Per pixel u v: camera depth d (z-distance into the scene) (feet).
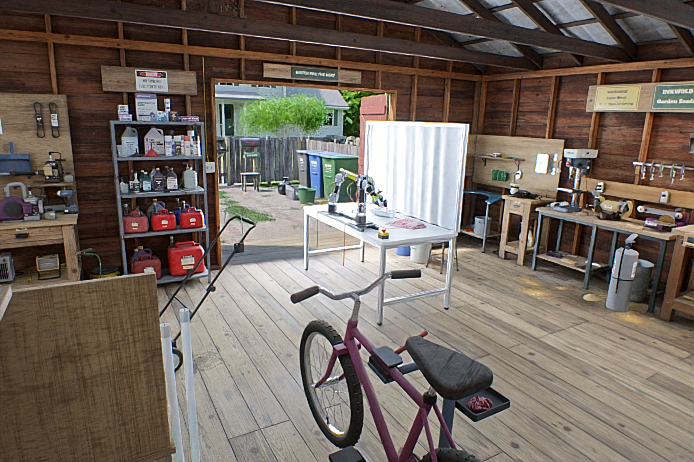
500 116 21.218
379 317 12.748
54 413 3.292
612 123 16.592
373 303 14.371
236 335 11.984
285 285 15.713
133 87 14.286
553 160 18.585
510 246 19.128
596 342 12.097
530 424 8.684
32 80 13.197
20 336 3.071
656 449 8.022
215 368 10.370
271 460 7.596
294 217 26.689
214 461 7.528
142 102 14.227
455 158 13.398
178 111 15.453
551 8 15.386
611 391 9.824
